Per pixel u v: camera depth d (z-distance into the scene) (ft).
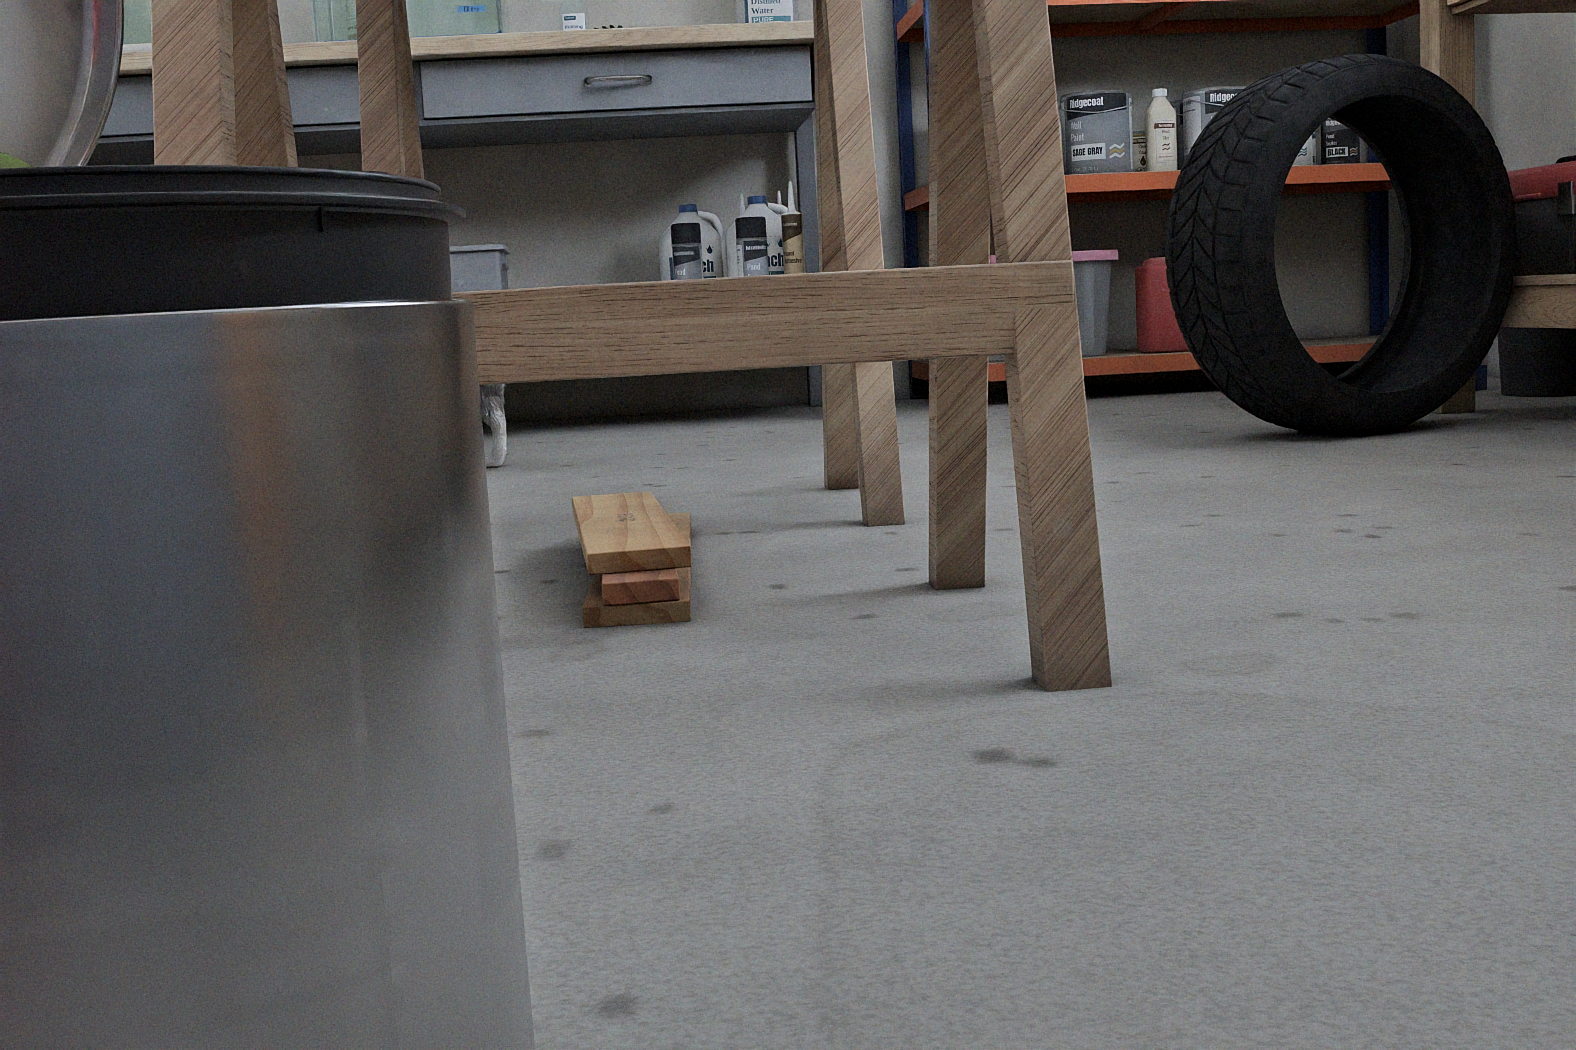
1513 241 8.415
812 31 10.968
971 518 4.479
